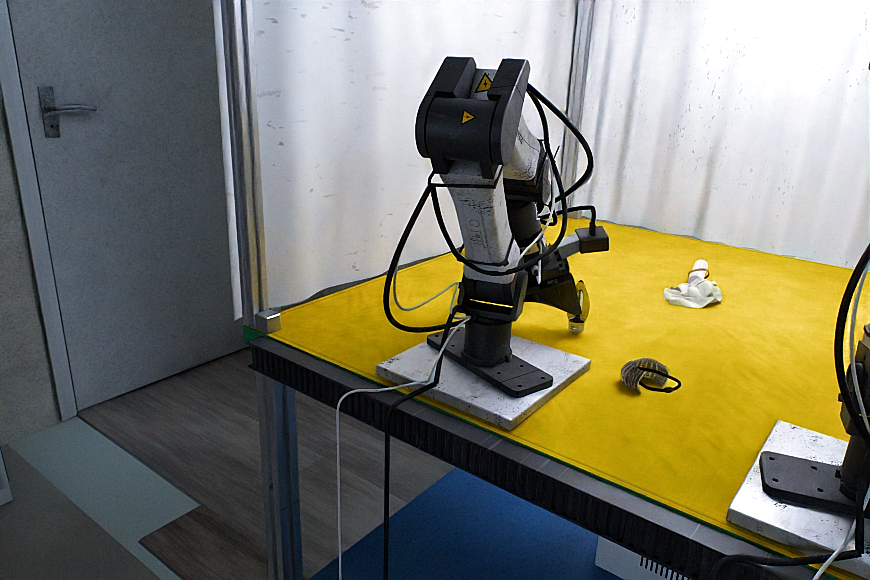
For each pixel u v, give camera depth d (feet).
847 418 2.059
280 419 3.544
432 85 2.236
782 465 2.241
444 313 3.662
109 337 7.557
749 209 5.103
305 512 6.044
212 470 6.588
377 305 3.740
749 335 3.522
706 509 2.139
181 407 7.702
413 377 2.819
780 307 3.945
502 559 4.529
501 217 2.534
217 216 8.317
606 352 3.253
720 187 5.193
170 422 7.391
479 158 2.164
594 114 5.713
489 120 2.091
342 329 3.403
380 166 4.013
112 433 7.143
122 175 7.230
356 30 3.645
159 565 5.386
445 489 5.232
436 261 4.564
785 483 2.145
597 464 2.354
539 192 2.966
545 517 4.957
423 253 4.605
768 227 5.044
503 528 4.826
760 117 4.893
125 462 6.683
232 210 3.287
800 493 2.098
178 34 7.354
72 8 6.445
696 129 5.206
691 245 5.202
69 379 7.258
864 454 2.032
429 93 2.210
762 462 2.254
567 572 4.437
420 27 4.045
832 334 3.576
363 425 7.476
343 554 4.520
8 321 6.653
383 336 3.338
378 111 3.888
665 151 5.420
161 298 7.966
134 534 5.714
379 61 3.799
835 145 4.702
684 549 2.056
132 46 6.987
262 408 3.559
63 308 7.065
